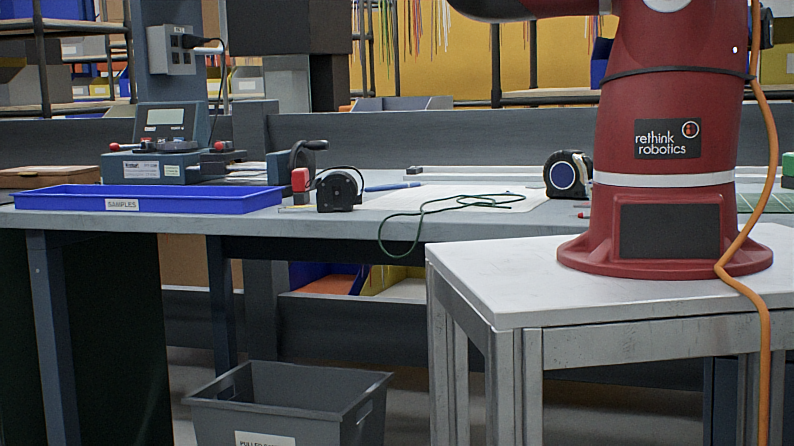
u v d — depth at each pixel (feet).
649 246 2.812
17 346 6.050
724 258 2.670
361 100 10.638
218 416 6.745
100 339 6.821
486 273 2.912
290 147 8.407
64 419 5.895
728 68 2.808
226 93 12.683
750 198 4.893
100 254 6.794
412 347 8.262
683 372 7.411
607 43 10.250
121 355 7.054
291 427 6.532
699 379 7.369
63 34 13.687
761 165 6.925
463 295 2.825
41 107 11.867
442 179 6.319
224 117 8.533
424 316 8.147
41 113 11.826
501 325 2.446
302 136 8.309
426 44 17.431
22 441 6.117
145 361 7.337
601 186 2.950
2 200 6.103
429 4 17.276
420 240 4.595
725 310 2.535
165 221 5.131
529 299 2.557
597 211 2.975
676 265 2.775
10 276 5.976
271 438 6.618
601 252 2.881
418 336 8.264
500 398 2.480
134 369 7.208
